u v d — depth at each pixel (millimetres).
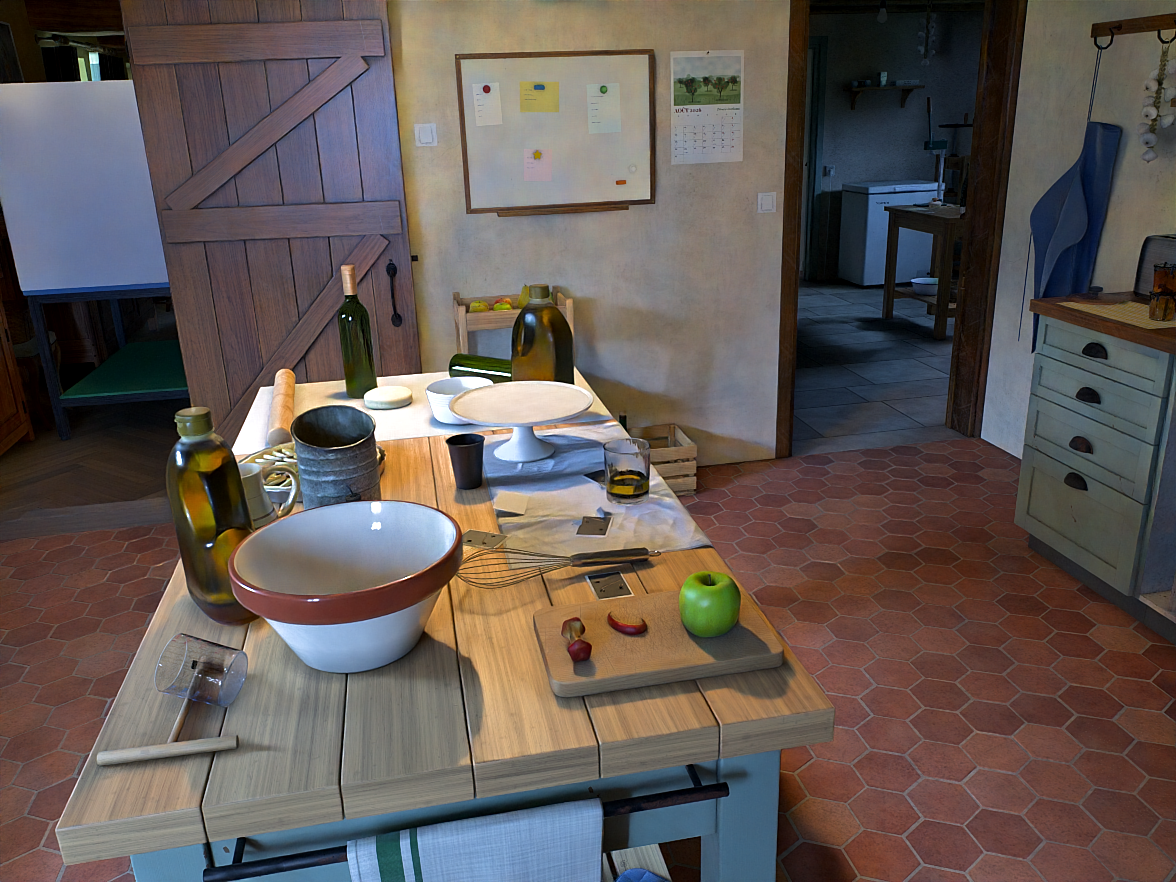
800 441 4533
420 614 1138
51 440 4944
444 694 1097
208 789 955
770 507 3810
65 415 4926
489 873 1023
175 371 5275
